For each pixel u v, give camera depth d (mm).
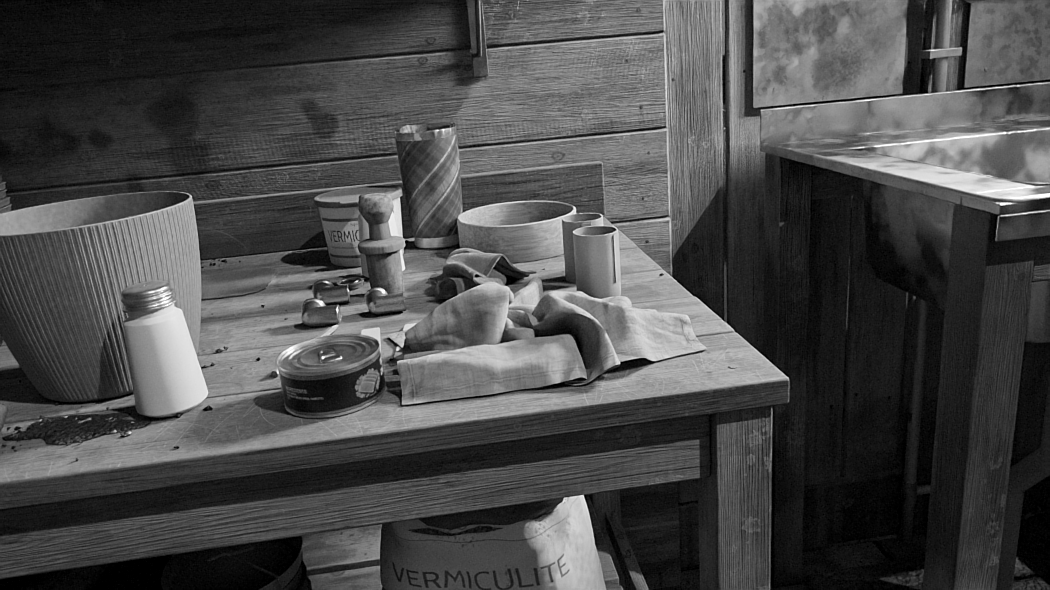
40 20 1092
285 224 1184
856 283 1478
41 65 1108
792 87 1343
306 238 1194
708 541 683
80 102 1129
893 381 1551
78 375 660
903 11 1330
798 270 1336
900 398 1584
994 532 918
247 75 1148
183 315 642
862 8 1319
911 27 1350
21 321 635
